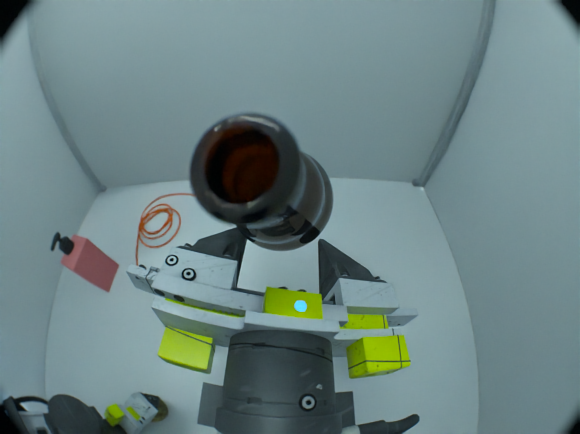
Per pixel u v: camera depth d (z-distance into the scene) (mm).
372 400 246
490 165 280
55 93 205
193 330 93
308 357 77
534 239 178
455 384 235
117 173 493
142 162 475
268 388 63
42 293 239
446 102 338
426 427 192
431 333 310
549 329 106
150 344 286
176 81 313
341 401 76
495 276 267
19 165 159
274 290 96
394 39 249
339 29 249
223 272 108
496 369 192
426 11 181
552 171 130
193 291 93
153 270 110
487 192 297
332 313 104
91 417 61
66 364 191
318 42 274
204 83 328
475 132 307
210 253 118
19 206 177
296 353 76
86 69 209
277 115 403
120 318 304
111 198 506
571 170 88
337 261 151
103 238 417
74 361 207
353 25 240
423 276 383
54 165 299
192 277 98
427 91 327
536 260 169
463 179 371
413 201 511
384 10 204
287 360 73
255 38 264
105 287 321
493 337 233
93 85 251
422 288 367
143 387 230
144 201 496
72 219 399
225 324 86
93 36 152
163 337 88
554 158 120
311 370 73
